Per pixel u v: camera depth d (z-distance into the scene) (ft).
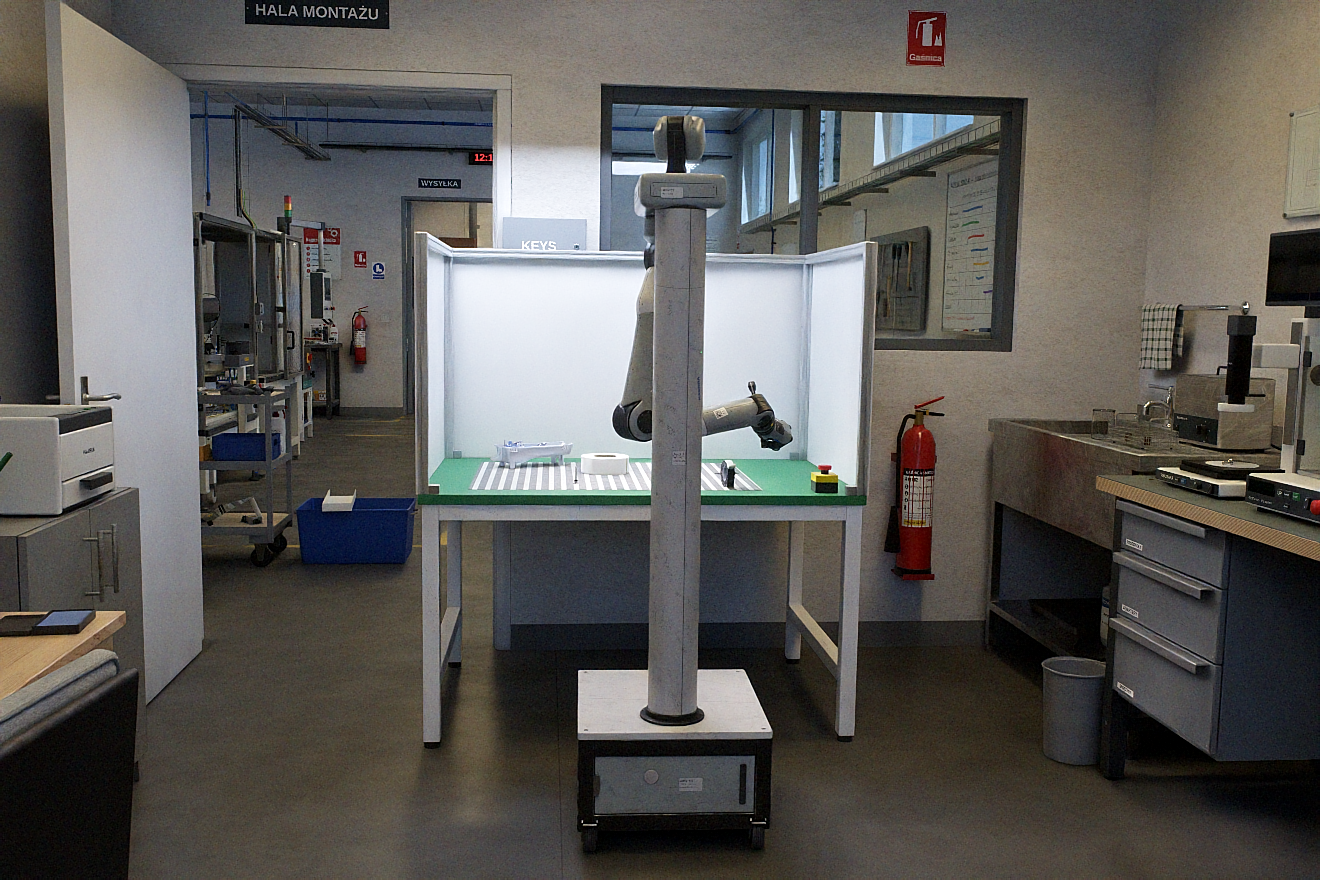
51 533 8.585
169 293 13.316
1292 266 9.999
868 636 15.376
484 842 9.554
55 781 3.883
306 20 13.919
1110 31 14.812
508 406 14.096
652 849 9.477
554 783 10.770
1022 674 14.295
